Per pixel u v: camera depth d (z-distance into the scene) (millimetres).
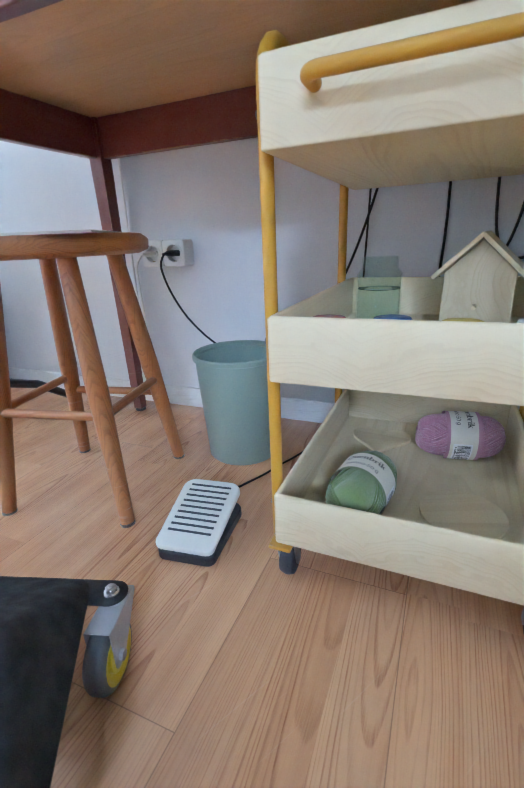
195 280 1050
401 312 742
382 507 514
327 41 315
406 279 720
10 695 305
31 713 309
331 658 462
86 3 489
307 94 333
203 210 976
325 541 485
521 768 361
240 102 788
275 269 427
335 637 485
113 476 667
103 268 1151
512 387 348
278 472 513
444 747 378
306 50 323
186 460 895
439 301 711
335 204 858
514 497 572
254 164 894
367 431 772
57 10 501
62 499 777
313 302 535
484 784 352
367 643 477
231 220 958
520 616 501
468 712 405
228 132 816
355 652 467
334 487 514
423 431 666
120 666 438
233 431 828
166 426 866
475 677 436
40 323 1326
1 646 326
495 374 350
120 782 364
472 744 380
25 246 532
